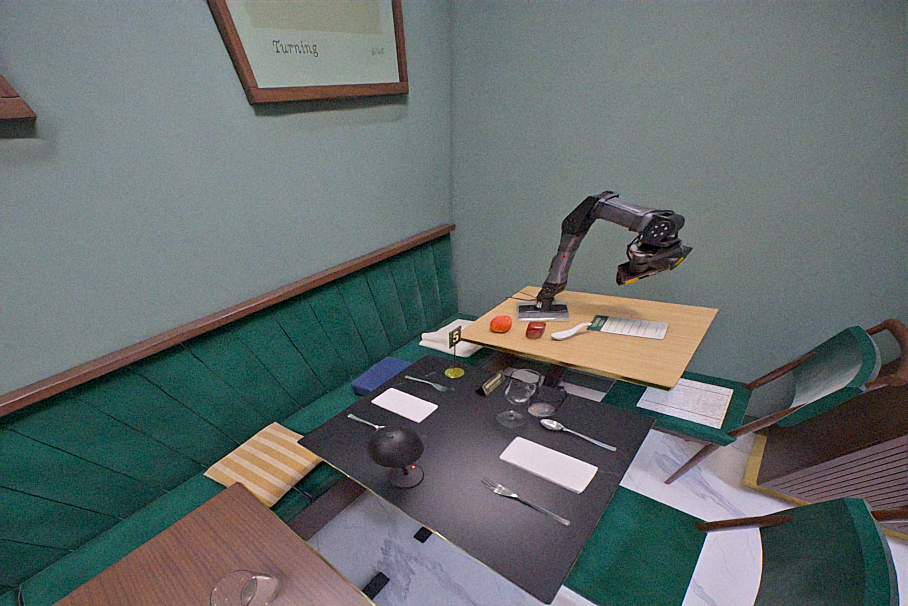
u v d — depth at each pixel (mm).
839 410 1046
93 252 691
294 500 1000
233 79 697
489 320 1233
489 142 1158
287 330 1120
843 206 817
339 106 880
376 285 1314
